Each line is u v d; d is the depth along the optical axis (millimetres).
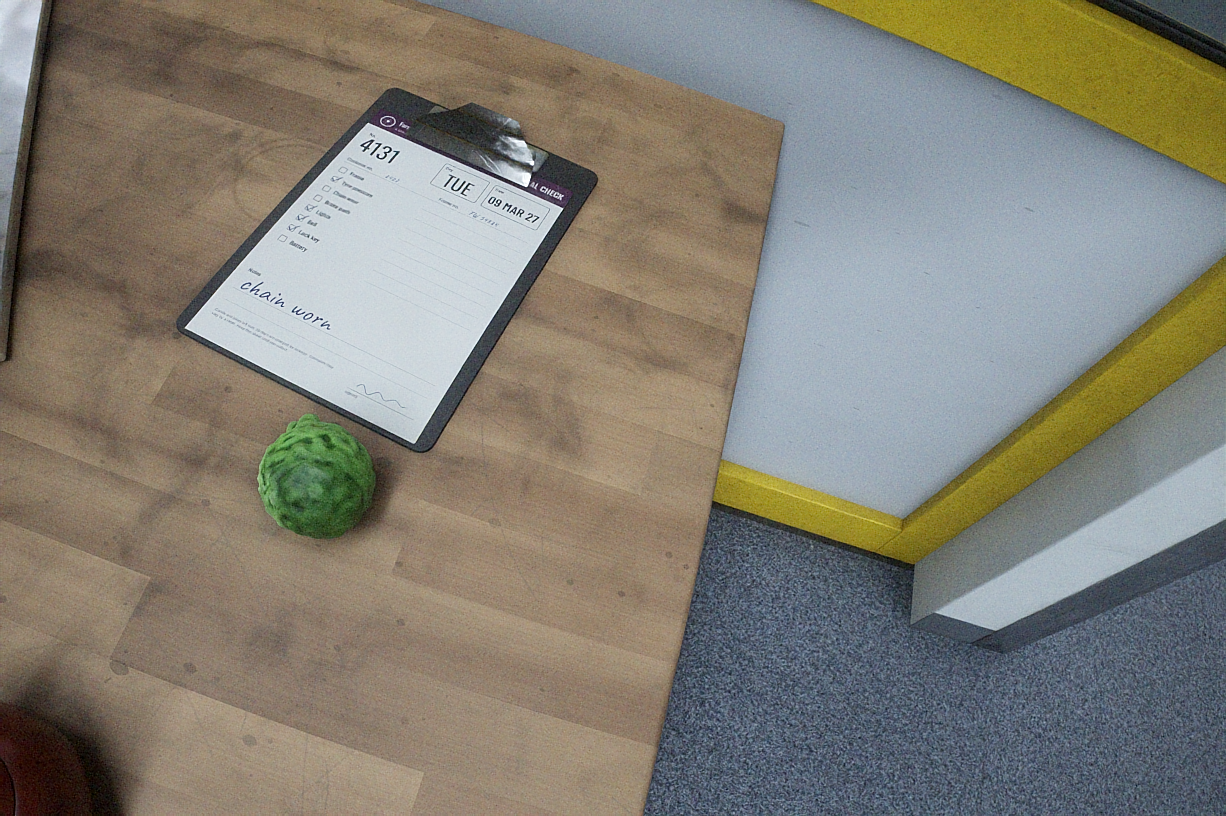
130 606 354
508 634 391
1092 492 957
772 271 923
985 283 852
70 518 367
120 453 388
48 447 380
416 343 454
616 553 424
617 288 509
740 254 546
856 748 1205
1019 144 701
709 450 466
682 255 534
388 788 344
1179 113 608
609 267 516
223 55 538
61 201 452
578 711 380
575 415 458
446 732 362
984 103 678
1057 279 819
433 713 364
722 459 1289
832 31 662
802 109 735
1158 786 1275
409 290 470
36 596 346
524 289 489
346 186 498
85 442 386
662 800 1110
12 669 328
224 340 427
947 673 1299
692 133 597
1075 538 978
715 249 543
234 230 469
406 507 410
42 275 425
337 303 455
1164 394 876
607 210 539
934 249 833
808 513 1320
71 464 379
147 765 324
